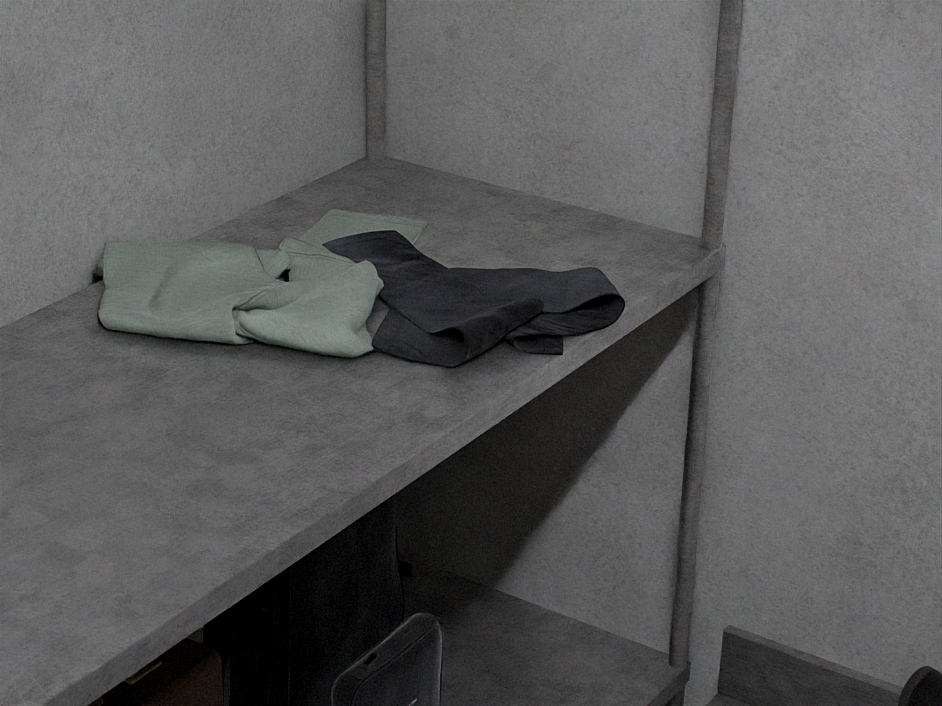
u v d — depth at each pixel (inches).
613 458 109.07
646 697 105.92
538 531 113.77
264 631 93.15
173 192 97.39
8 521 73.91
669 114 99.77
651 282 94.41
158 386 83.76
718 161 96.21
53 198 90.59
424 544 118.94
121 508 74.94
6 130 87.08
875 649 104.06
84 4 89.05
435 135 108.11
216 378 84.54
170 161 96.62
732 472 105.12
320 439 80.05
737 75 96.97
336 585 94.48
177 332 87.13
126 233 95.31
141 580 70.61
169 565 71.53
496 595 114.25
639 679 107.35
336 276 91.08
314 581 93.00
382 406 82.68
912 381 97.51
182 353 86.56
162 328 87.27
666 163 100.84
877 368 98.31
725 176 96.68
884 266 96.20
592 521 111.38
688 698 112.00
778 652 106.62
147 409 81.94
